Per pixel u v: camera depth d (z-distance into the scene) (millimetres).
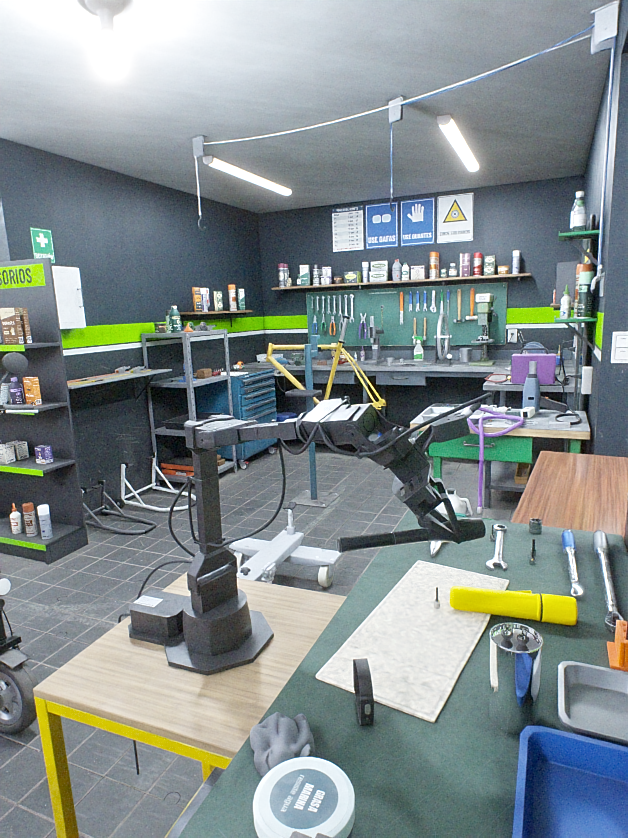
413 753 641
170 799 1573
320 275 5463
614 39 1931
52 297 3060
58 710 937
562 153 3830
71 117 2799
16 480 3494
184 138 3199
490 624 893
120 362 3999
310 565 2742
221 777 618
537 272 4793
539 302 4834
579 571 1056
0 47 2058
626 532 1197
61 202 3464
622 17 1873
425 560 1126
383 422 761
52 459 3211
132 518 3707
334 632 887
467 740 657
